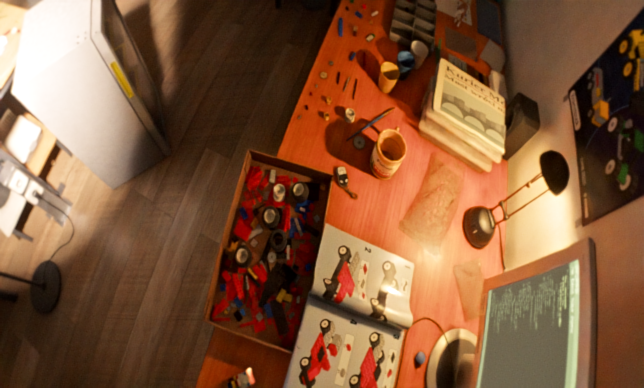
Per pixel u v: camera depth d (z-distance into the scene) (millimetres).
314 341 666
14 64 928
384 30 1131
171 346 1288
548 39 882
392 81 953
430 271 814
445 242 850
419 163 932
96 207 1465
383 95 1009
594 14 628
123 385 1176
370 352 692
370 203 866
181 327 1328
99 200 1482
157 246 1447
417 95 1030
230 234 785
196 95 1796
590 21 645
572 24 738
